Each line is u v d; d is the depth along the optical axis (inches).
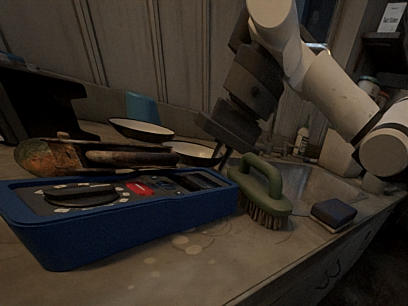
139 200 5.96
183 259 6.57
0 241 5.08
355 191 28.30
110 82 15.79
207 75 20.46
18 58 10.85
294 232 10.80
